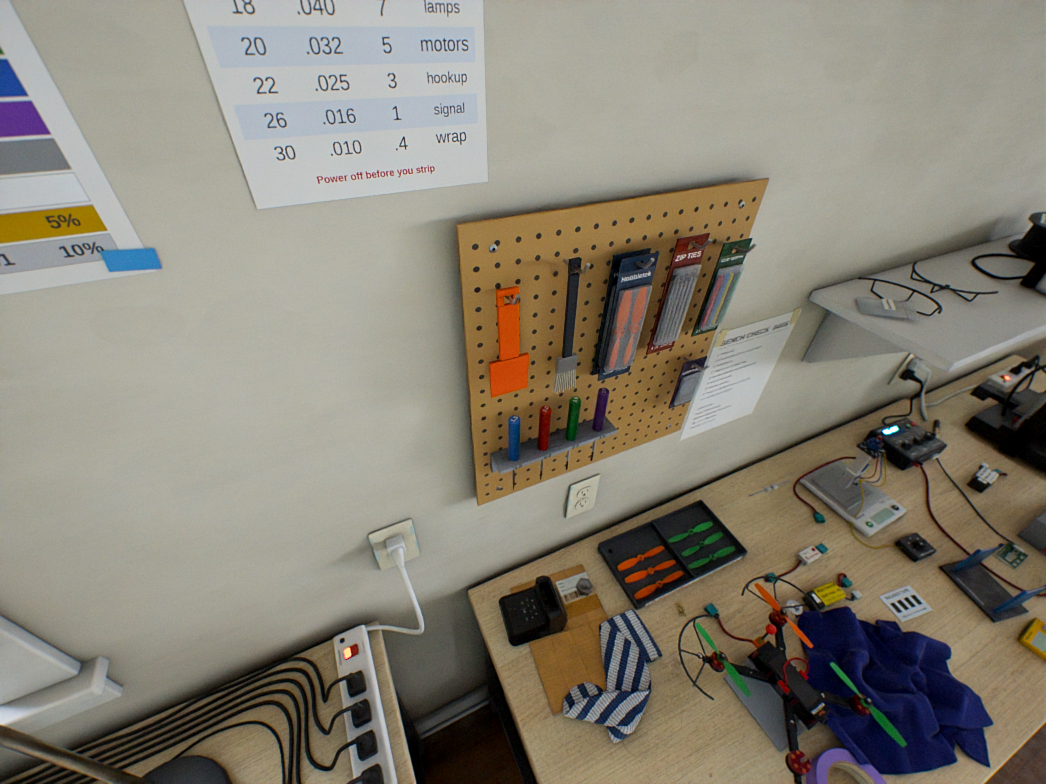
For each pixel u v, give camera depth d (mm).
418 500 724
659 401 814
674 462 1040
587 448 805
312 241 426
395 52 367
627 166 523
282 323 460
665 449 983
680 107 507
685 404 860
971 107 730
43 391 405
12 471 434
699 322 693
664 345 691
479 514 823
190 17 308
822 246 783
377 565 782
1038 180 980
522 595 915
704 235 579
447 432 659
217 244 394
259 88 345
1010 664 859
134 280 384
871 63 587
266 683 775
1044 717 795
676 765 736
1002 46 675
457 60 389
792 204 685
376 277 474
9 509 454
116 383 427
